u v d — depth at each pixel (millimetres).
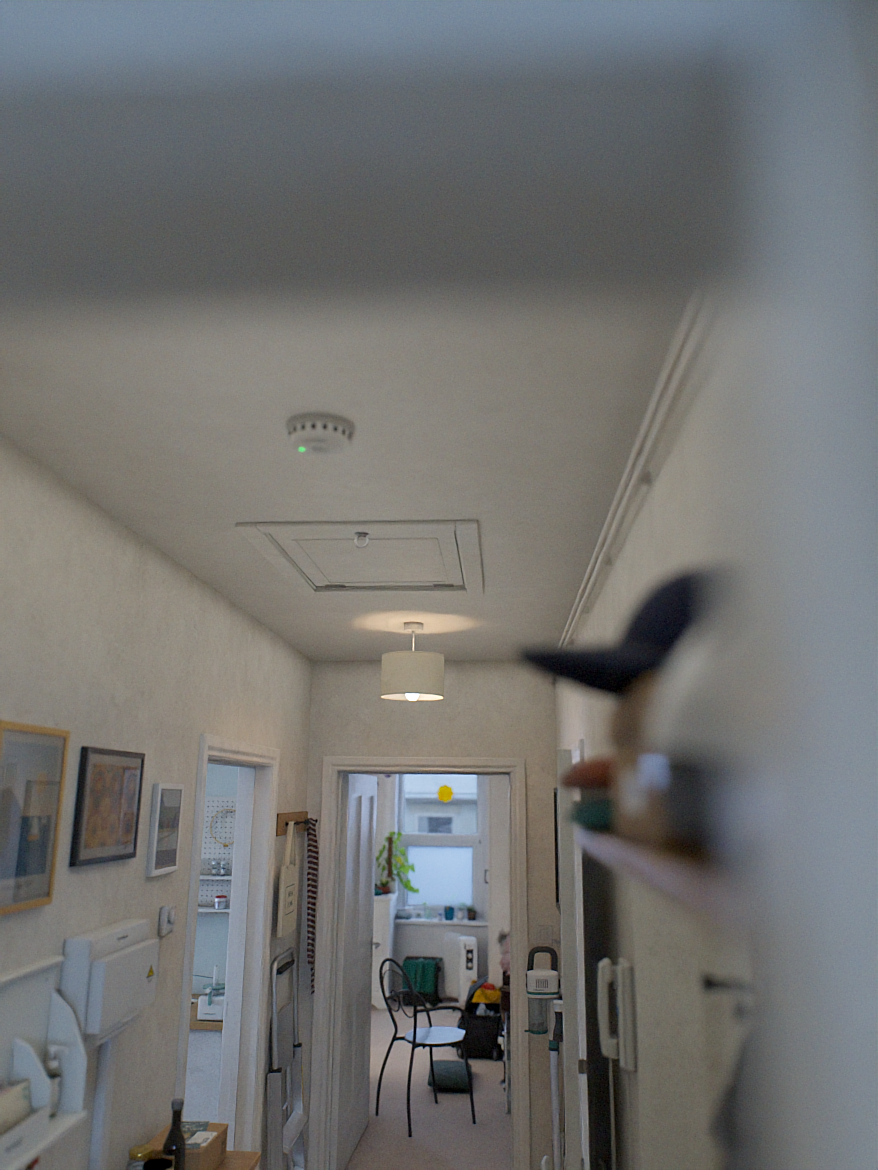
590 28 136
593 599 2759
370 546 2626
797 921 126
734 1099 795
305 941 4523
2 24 142
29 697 1933
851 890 106
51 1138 1787
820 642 116
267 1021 3877
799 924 125
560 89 148
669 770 433
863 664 110
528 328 1397
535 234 206
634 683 783
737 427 201
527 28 137
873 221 123
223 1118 3649
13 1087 1817
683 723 424
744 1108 749
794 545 126
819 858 117
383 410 1700
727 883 378
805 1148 123
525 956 4416
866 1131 102
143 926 2374
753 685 190
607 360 1496
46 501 2011
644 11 134
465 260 216
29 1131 1723
